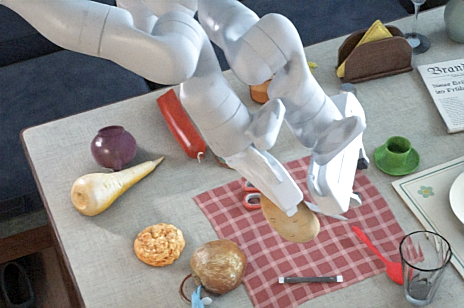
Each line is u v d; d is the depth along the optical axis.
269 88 1.467
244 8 1.478
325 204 1.496
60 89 2.670
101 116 2.138
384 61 2.158
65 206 1.966
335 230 1.894
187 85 1.394
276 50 1.393
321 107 1.469
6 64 2.917
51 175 2.025
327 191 1.478
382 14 2.826
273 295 1.797
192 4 1.656
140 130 2.103
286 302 1.784
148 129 2.104
